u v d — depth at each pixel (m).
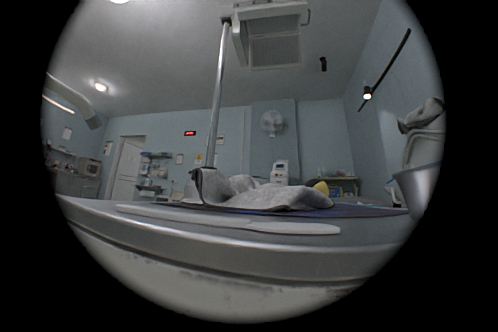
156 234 0.079
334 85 3.100
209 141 0.523
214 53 2.543
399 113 1.564
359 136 2.666
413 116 0.363
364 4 1.673
